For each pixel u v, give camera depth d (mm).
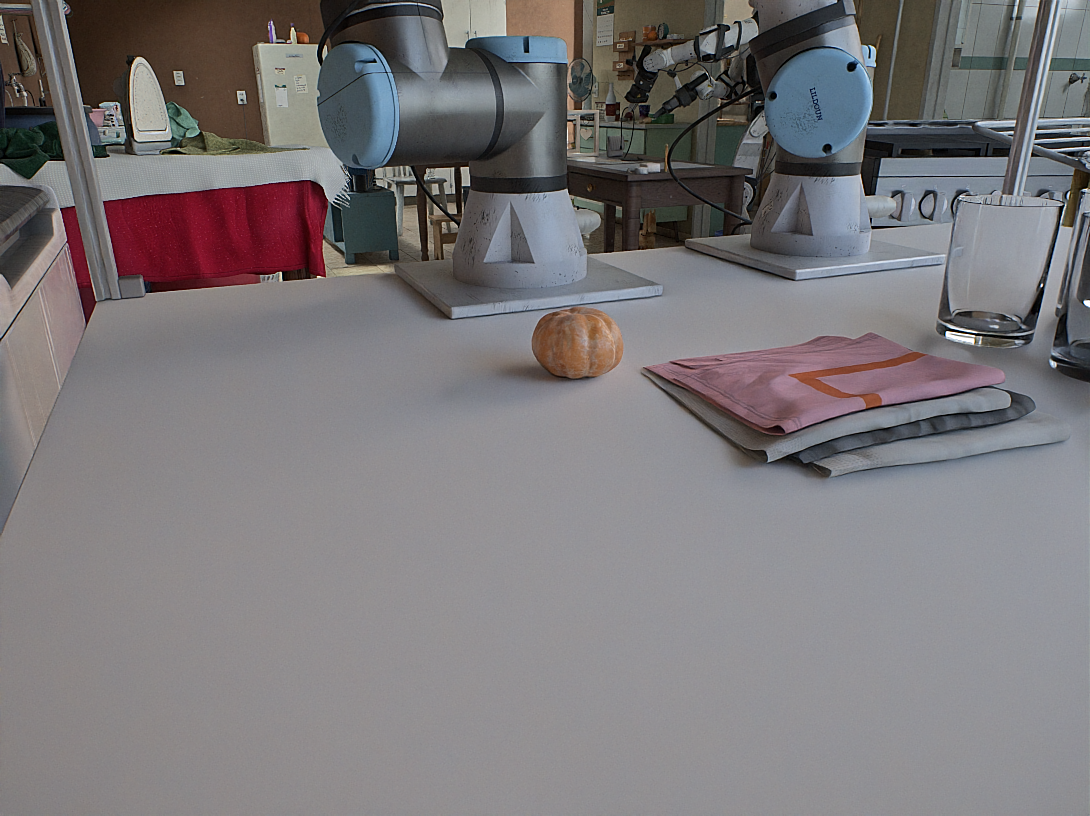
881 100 4217
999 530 331
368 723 230
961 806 203
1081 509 347
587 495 361
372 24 578
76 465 393
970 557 312
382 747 222
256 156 2313
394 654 259
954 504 352
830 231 823
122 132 5635
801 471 383
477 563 309
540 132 677
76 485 372
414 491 365
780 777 212
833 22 675
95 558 313
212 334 608
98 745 223
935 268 827
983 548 318
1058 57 5331
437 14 607
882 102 4213
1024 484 370
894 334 601
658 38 5783
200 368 532
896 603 284
